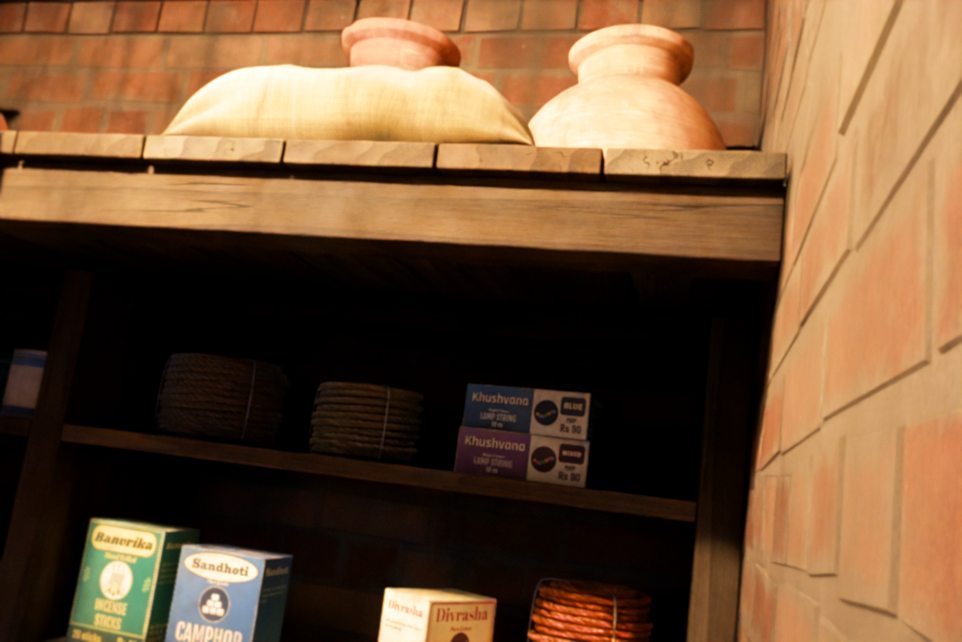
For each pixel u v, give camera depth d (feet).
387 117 3.380
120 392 5.157
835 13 2.043
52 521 4.694
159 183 3.469
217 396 4.826
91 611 4.704
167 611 4.741
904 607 0.952
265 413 4.968
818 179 2.088
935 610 0.838
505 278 4.670
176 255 5.130
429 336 5.659
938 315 0.923
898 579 1.028
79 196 3.544
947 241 0.913
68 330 4.822
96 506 5.030
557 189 3.079
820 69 2.260
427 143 3.162
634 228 2.986
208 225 3.377
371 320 5.522
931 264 0.985
